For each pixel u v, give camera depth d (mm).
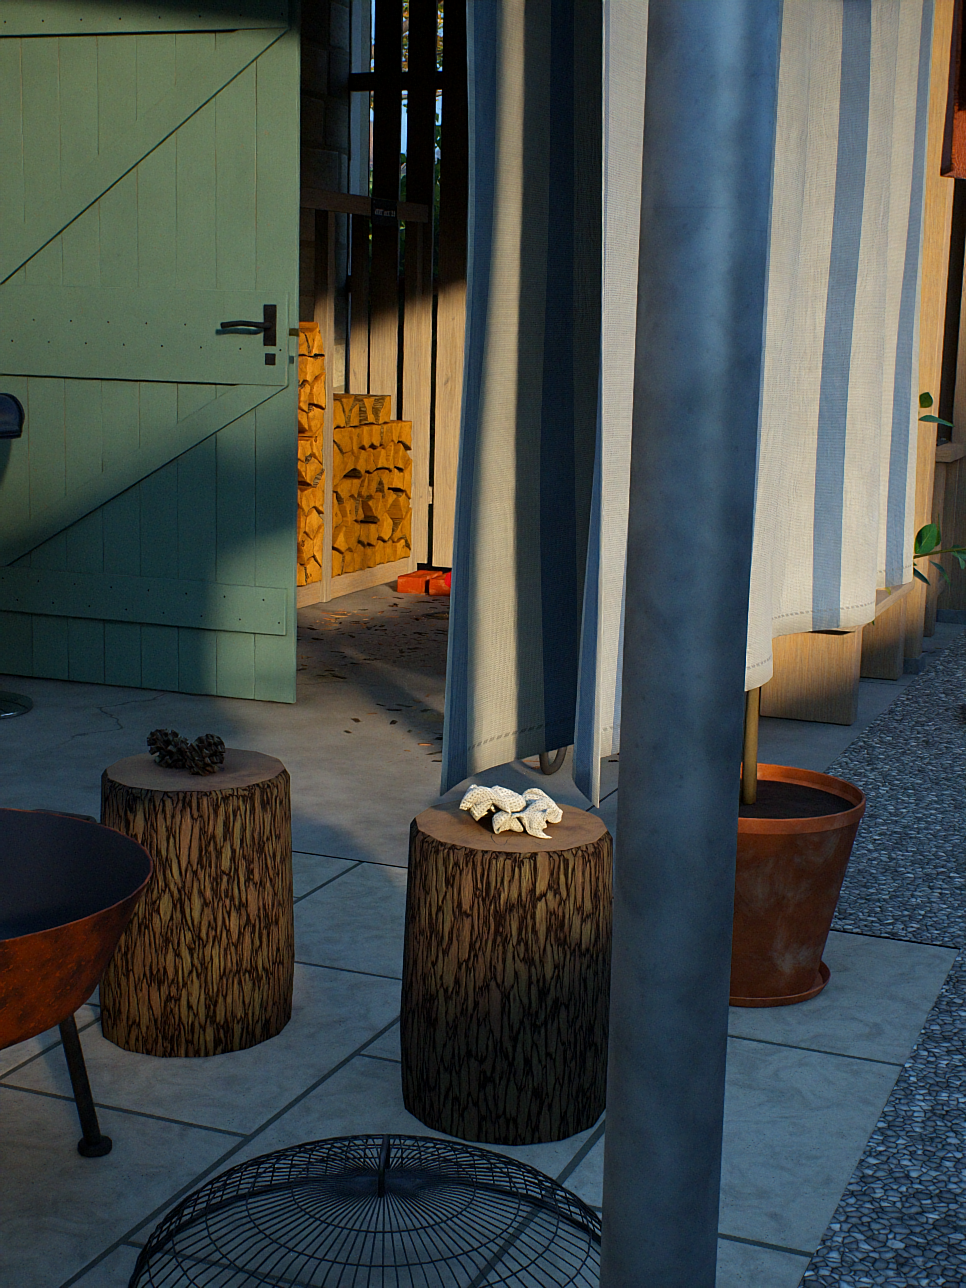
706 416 687
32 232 5238
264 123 4965
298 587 6863
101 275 5203
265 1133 2530
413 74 7475
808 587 1520
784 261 1233
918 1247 2264
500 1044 2484
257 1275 2165
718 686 707
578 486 1090
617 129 958
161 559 5278
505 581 1050
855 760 4740
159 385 5194
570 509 1085
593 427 1101
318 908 3476
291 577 5147
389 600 7130
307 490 6824
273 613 5163
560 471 1075
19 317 5292
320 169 7447
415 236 7518
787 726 5113
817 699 5157
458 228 7503
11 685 5396
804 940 3033
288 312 5019
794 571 1507
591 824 2594
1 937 2471
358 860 3851
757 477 1240
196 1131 2534
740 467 695
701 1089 735
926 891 3670
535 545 1065
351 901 3521
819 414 1500
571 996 2498
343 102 7582
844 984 3151
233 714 5089
